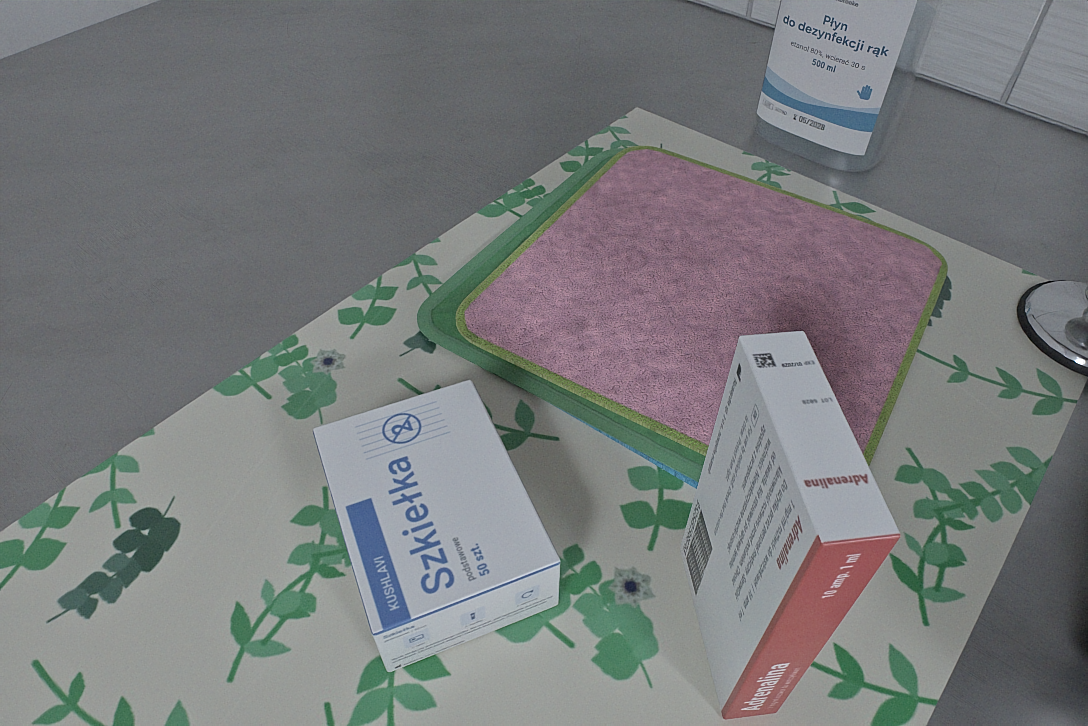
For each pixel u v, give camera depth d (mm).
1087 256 404
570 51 559
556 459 309
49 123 490
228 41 570
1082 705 245
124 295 377
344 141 474
